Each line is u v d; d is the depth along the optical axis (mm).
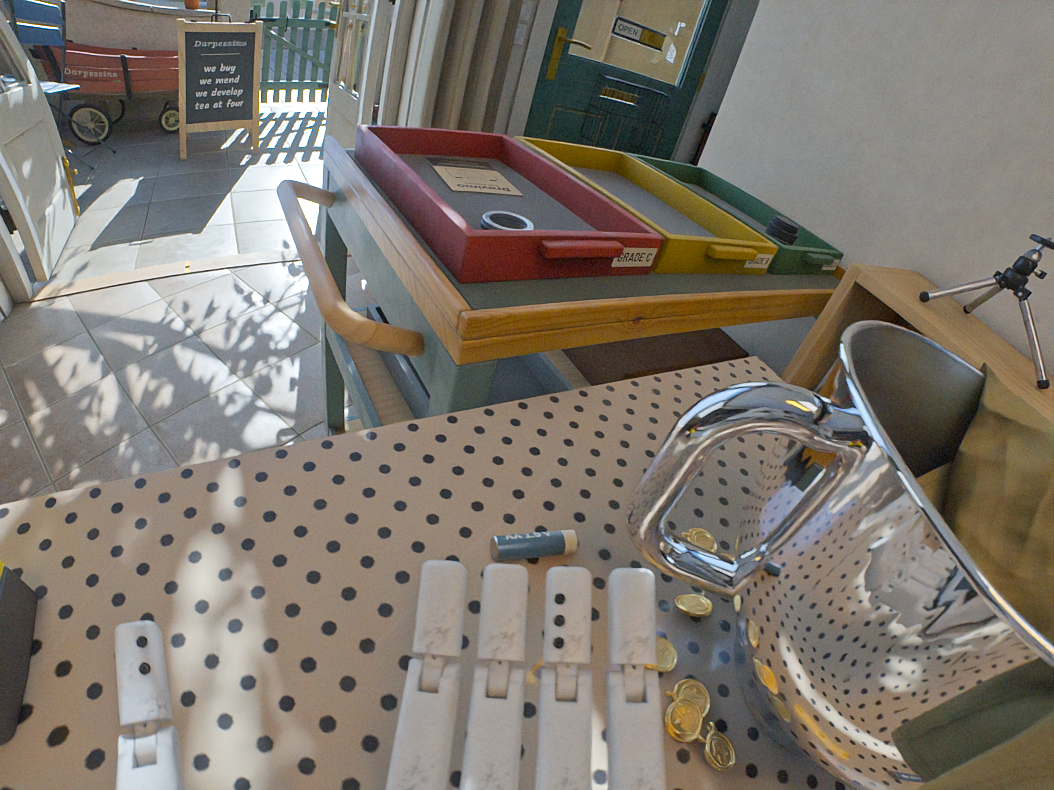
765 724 225
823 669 143
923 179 697
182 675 183
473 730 123
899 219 760
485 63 1496
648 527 218
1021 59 540
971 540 213
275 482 274
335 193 669
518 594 146
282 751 175
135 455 1088
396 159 542
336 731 188
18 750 142
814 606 150
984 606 96
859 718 130
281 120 3601
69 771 142
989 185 604
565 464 342
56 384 1160
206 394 1299
